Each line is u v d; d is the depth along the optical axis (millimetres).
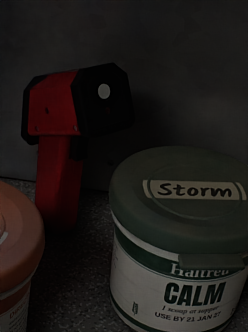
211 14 712
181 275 600
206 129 777
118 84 657
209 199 622
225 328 669
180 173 650
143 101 765
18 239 544
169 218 589
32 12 722
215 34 722
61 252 733
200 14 712
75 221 760
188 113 769
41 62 749
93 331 647
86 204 805
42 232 556
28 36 735
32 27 730
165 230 576
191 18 715
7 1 717
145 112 772
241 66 738
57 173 715
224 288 620
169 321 631
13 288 534
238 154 790
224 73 743
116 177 628
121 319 664
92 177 817
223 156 677
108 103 651
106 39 732
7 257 525
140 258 610
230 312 655
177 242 575
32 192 812
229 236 578
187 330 637
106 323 658
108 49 738
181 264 564
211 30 720
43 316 655
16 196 588
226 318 655
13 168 818
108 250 745
